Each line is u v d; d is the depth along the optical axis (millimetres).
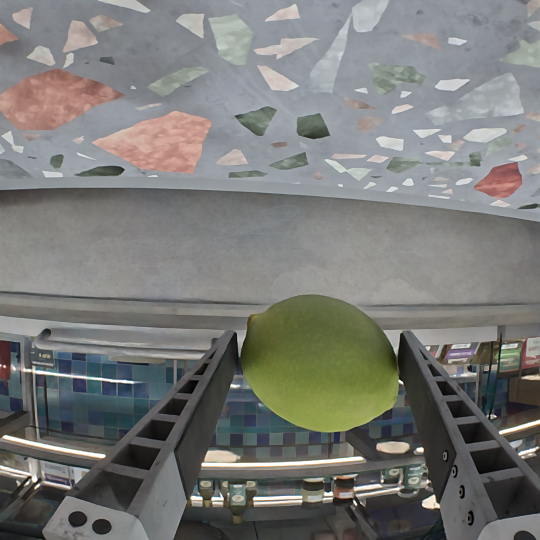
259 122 228
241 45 157
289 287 417
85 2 118
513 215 391
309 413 144
